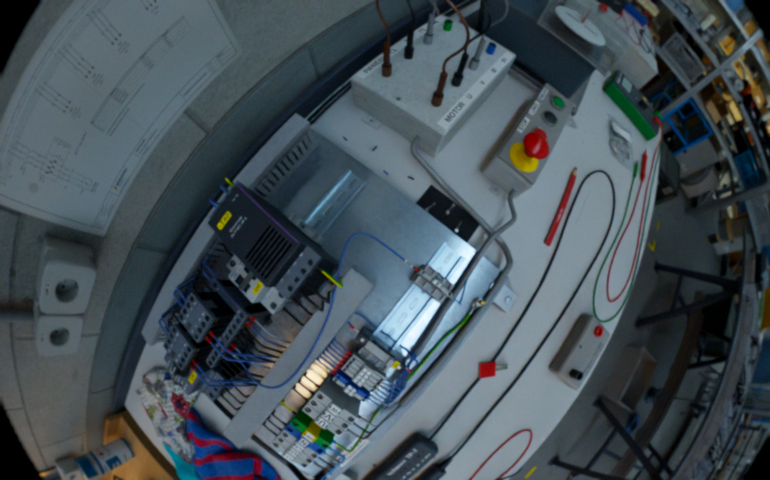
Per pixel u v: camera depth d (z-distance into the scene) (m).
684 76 0.713
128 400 0.283
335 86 0.393
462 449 0.307
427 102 0.324
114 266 0.220
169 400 0.271
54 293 0.097
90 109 0.099
